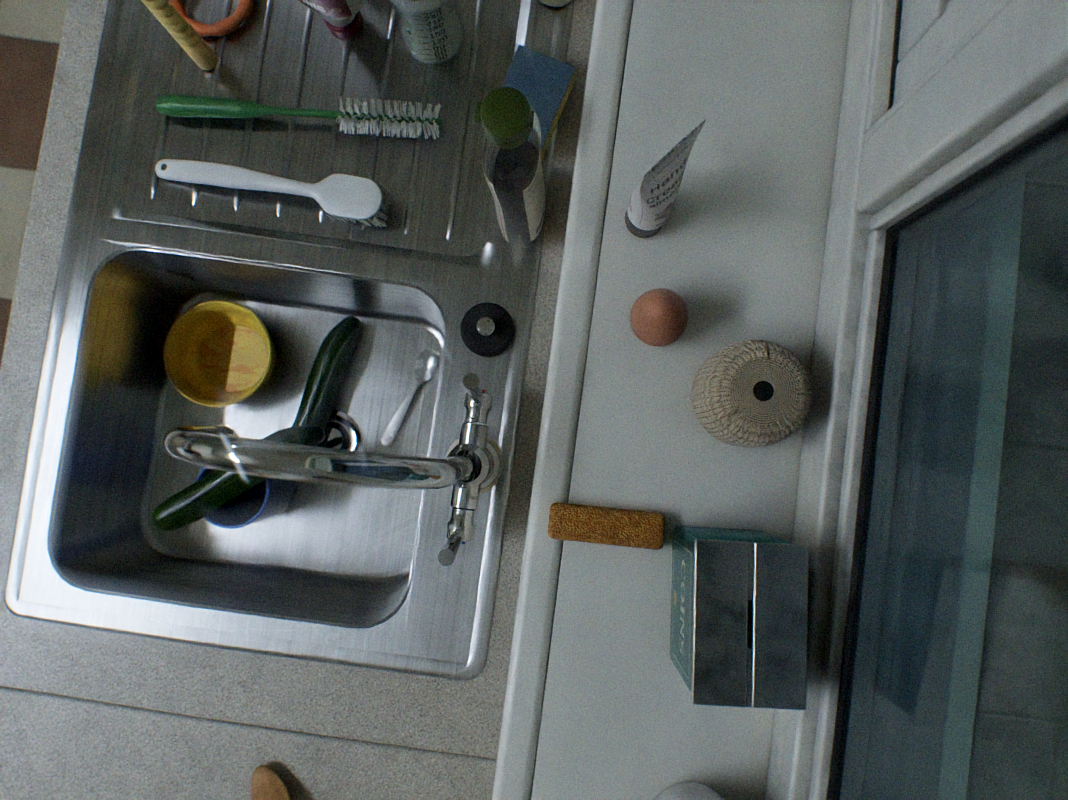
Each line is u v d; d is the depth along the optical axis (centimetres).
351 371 91.3
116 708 74.0
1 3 172.3
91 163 77.4
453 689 74.1
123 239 76.9
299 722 73.9
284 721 73.9
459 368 76.0
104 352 80.0
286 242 76.9
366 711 74.0
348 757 73.7
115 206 77.3
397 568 89.7
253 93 78.3
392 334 91.6
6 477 75.5
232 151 78.2
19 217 169.0
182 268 82.6
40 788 73.5
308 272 77.0
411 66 78.8
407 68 78.8
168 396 91.1
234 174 74.6
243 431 90.8
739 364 49.7
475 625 74.3
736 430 49.7
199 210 77.8
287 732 74.0
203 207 77.8
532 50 75.0
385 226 76.0
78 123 78.0
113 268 78.5
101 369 79.9
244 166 77.9
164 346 86.5
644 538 54.5
